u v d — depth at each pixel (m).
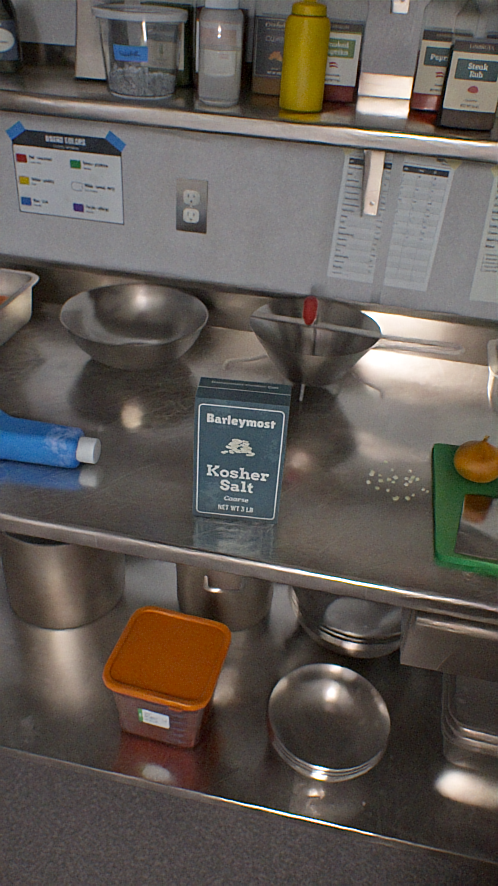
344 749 1.538
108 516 1.137
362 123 1.188
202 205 1.592
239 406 1.028
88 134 1.564
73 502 1.159
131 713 1.515
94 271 1.694
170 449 1.292
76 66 1.356
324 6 1.148
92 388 1.447
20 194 1.669
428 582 1.057
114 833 1.649
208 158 1.540
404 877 1.606
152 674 1.478
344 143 1.186
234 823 1.683
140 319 1.641
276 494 1.109
